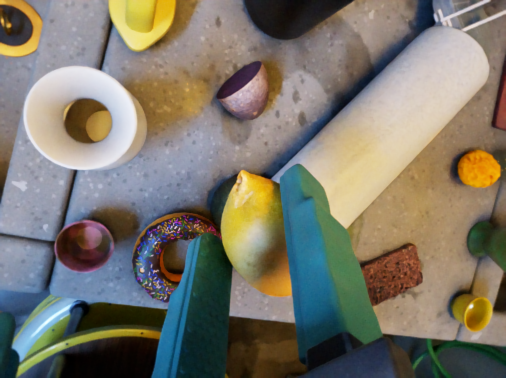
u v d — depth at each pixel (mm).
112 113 249
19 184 375
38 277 391
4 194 374
